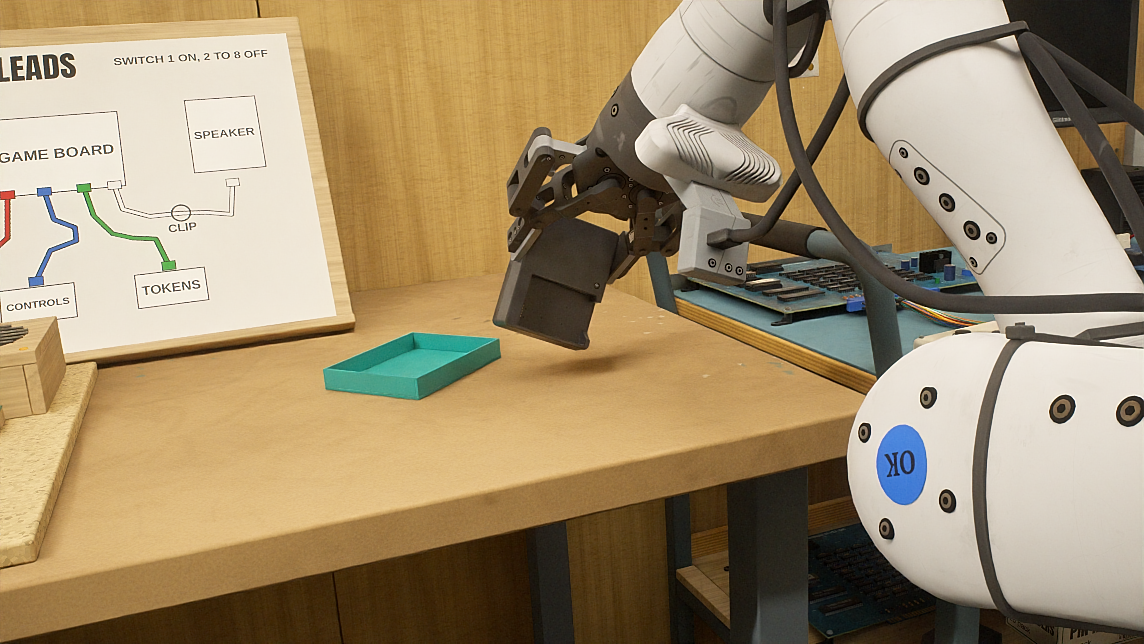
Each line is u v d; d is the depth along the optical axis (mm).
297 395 713
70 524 513
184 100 914
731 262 529
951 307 356
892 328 734
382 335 874
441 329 882
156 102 905
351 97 1039
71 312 826
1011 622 1065
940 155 388
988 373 295
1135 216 340
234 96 929
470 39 1072
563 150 613
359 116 1046
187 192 887
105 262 847
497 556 1210
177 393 737
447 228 1105
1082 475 254
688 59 543
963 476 293
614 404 650
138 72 909
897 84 394
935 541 305
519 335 844
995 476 281
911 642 1054
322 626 1145
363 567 1149
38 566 467
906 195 1325
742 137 566
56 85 883
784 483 636
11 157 852
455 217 1106
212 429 650
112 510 528
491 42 1081
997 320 399
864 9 411
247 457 595
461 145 1092
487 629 1225
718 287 1104
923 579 318
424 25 1052
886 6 402
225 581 486
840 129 1267
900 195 1322
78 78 891
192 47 933
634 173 595
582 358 762
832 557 1221
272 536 490
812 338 925
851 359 851
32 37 892
